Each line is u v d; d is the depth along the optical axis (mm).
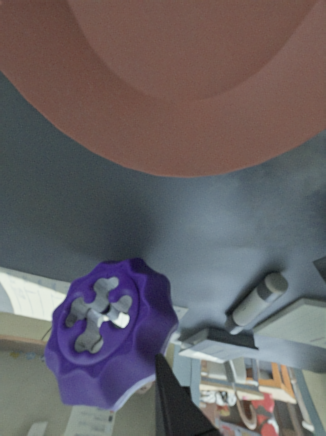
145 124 93
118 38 78
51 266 227
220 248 170
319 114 75
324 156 105
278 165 112
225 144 91
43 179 138
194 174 96
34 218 169
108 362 133
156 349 140
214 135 91
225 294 228
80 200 148
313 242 152
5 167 134
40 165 130
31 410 1457
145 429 1502
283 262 174
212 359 382
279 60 77
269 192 125
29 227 179
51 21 74
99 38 79
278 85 79
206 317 284
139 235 170
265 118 83
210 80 84
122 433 1472
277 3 70
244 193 127
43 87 80
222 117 89
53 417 1455
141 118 93
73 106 86
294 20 72
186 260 189
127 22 75
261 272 188
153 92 90
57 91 82
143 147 95
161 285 164
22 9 71
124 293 158
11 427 1422
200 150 94
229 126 89
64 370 140
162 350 142
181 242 170
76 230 175
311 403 433
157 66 83
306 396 442
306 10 71
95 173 129
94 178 132
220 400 1604
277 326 257
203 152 94
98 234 175
